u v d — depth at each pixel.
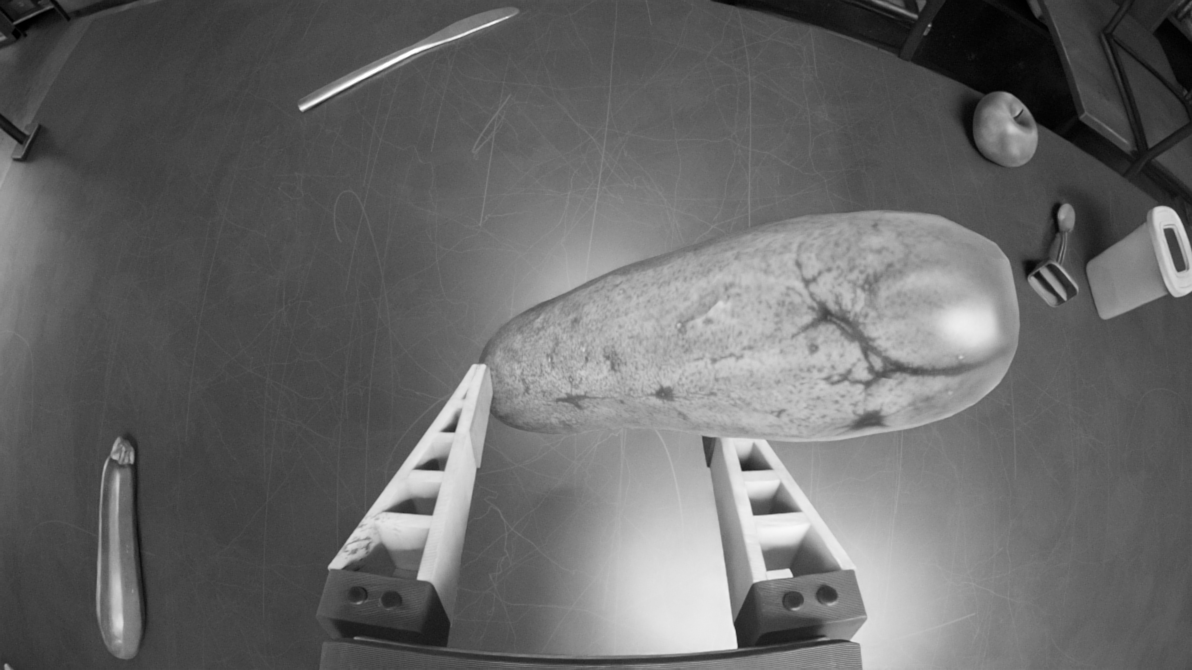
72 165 0.468
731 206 0.414
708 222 0.411
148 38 0.517
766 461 0.131
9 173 0.485
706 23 0.464
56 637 0.318
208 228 0.427
